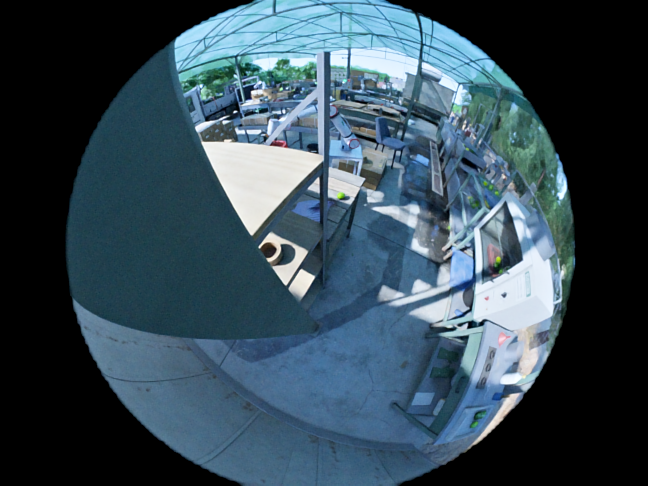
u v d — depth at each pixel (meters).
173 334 0.052
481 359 0.479
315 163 0.434
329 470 0.270
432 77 3.709
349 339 1.374
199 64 1.591
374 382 1.128
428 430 0.376
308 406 1.015
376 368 1.205
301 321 0.409
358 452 0.528
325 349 1.330
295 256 0.689
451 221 1.829
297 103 3.123
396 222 2.047
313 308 1.536
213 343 1.294
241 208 0.352
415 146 3.372
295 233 0.746
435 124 5.362
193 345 1.196
